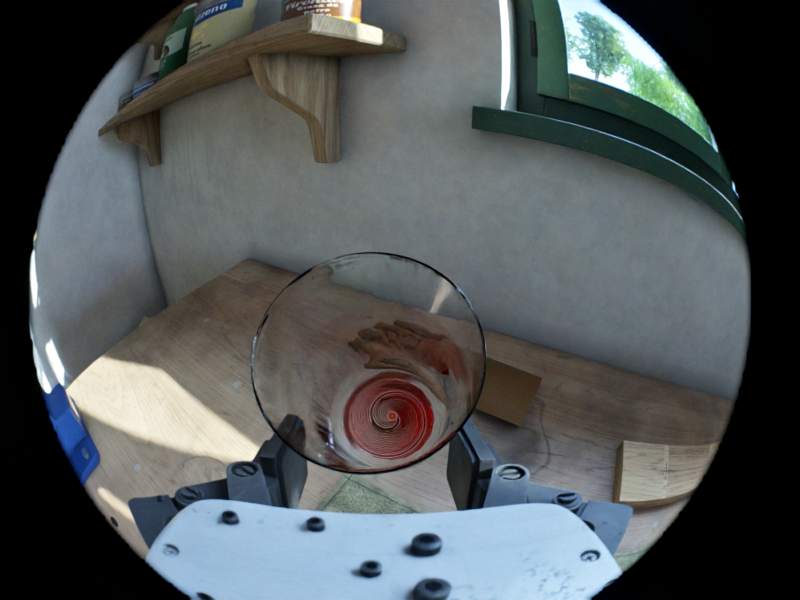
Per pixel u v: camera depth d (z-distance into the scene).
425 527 0.063
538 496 0.087
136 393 0.379
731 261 0.263
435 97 0.405
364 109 0.459
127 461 0.279
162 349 0.465
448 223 0.487
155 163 0.749
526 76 0.432
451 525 0.063
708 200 0.246
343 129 0.490
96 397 0.350
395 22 0.365
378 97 0.440
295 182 0.580
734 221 0.215
